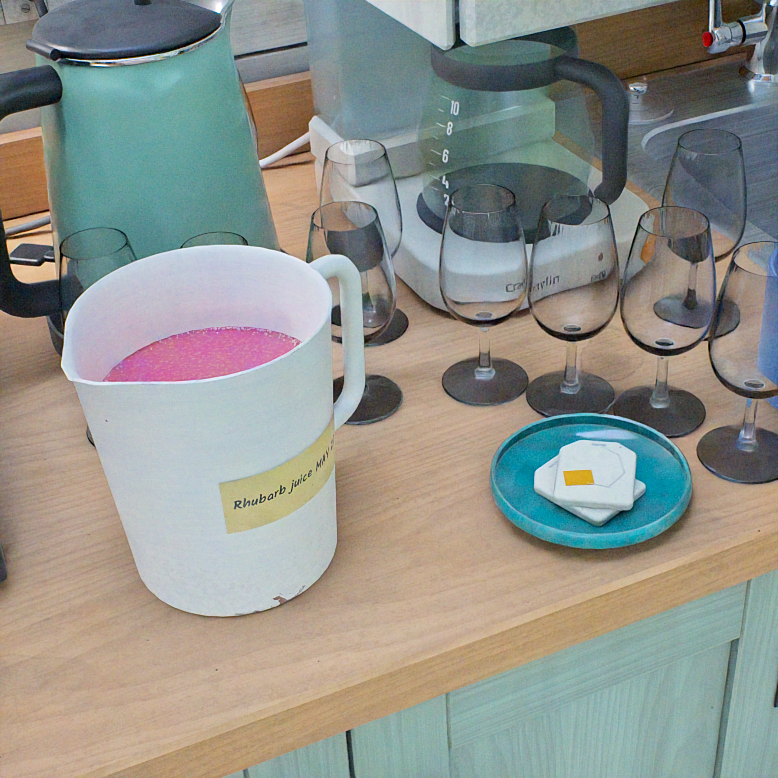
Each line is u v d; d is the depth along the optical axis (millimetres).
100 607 686
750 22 1183
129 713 625
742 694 801
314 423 634
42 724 622
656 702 781
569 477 727
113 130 783
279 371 595
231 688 634
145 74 770
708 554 698
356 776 692
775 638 785
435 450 783
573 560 696
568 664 715
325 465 659
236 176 832
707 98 1197
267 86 1105
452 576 691
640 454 760
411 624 664
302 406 619
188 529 636
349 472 770
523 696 714
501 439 789
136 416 594
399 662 644
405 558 705
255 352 686
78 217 822
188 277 690
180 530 638
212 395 585
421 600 678
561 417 773
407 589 685
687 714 801
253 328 705
